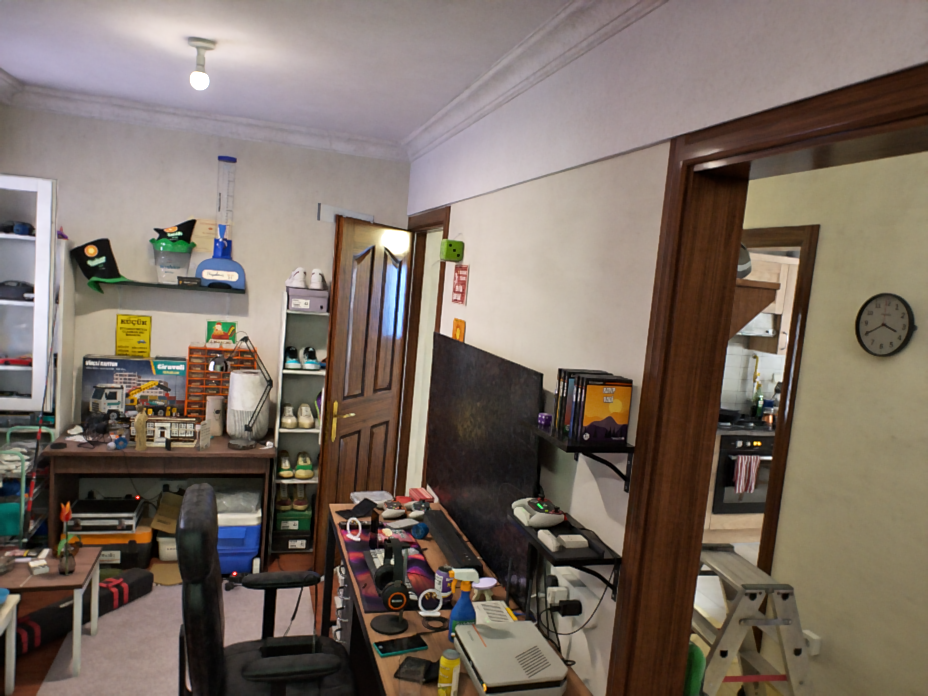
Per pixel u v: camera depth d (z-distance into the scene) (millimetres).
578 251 2168
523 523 1975
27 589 2779
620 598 1800
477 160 3168
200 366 4258
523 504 2051
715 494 5014
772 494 3350
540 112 2478
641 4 1806
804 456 3190
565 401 1848
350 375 4009
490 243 2989
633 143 1844
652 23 1787
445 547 2713
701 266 1655
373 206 4545
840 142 1213
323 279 4236
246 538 3902
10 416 3858
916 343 2684
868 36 1141
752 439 5022
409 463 4744
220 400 4154
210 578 2022
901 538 2699
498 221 2905
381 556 2610
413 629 2149
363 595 2337
